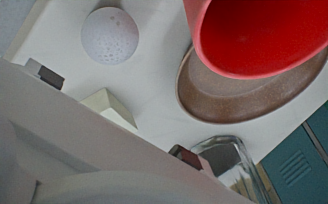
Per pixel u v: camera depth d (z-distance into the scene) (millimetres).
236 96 504
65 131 115
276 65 346
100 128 129
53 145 105
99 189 81
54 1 367
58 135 110
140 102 477
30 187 83
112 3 384
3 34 648
